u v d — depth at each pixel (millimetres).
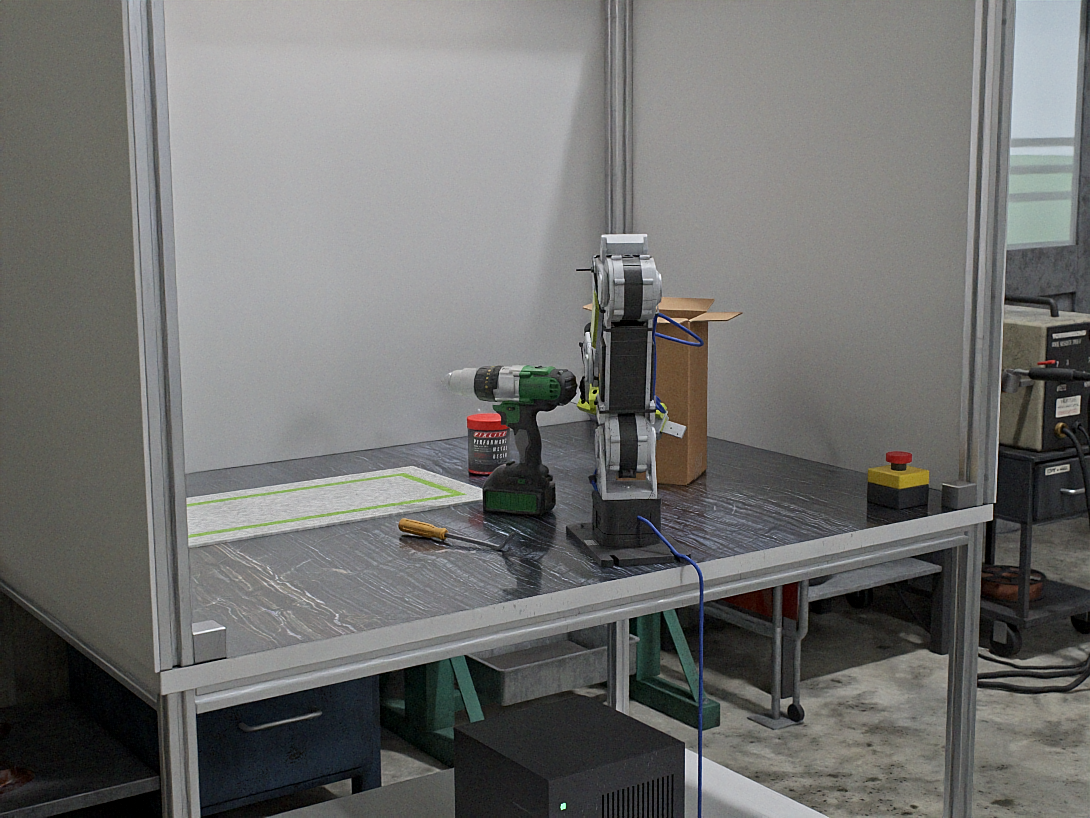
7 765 3207
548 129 3146
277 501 2584
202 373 2809
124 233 1727
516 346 3172
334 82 2876
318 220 2895
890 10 2628
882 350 2719
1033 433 4401
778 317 2921
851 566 2406
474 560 2241
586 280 3247
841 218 2766
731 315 2693
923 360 2646
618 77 3175
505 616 2048
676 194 3122
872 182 2699
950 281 2582
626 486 2303
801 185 2838
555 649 4176
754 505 2552
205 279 2788
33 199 1970
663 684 4127
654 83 3142
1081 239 5868
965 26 2506
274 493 2641
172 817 1836
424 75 2976
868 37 2673
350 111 2901
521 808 2568
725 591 2269
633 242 2253
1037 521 4407
